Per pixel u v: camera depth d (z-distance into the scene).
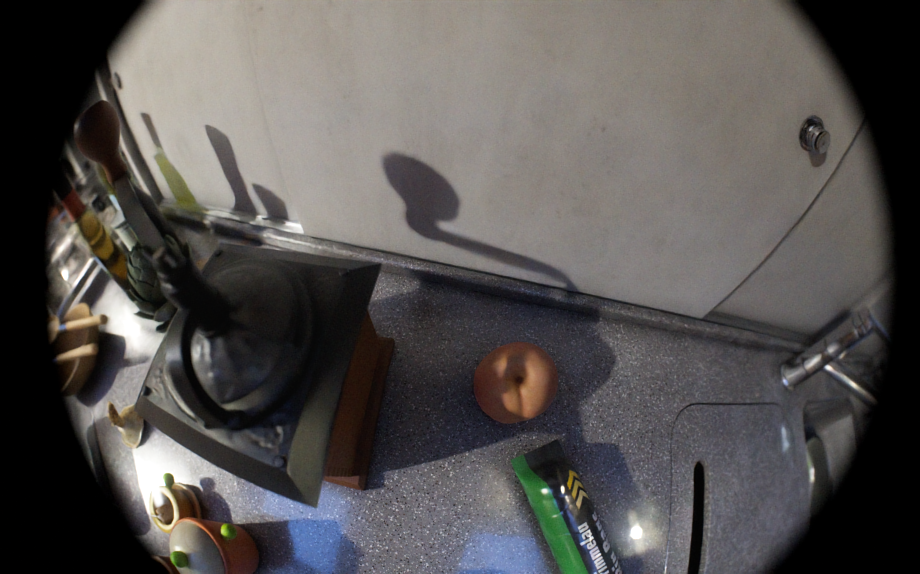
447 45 0.172
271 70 0.191
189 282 0.099
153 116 0.243
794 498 0.167
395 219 0.321
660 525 0.194
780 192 0.177
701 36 0.117
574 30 0.146
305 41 0.171
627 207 0.249
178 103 0.231
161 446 0.172
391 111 0.221
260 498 0.180
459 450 0.249
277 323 0.143
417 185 0.279
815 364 0.243
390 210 0.311
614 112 0.186
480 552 0.184
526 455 0.230
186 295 0.099
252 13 0.142
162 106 0.231
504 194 0.269
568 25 0.145
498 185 0.263
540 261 0.329
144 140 0.280
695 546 0.261
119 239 0.309
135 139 0.277
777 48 0.091
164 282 0.089
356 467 0.213
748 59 0.112
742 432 0.257
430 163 0.257
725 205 0.213
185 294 0.098
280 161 0.277
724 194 0.205
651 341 0.347
